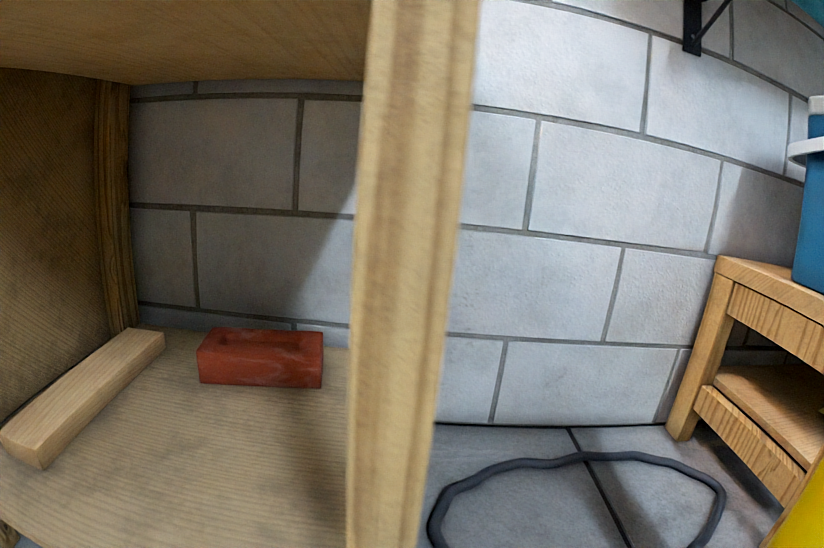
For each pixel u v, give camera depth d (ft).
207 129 2.325
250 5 0.984
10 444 1.124
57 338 1.899
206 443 1.618
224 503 1.318
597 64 2.220
